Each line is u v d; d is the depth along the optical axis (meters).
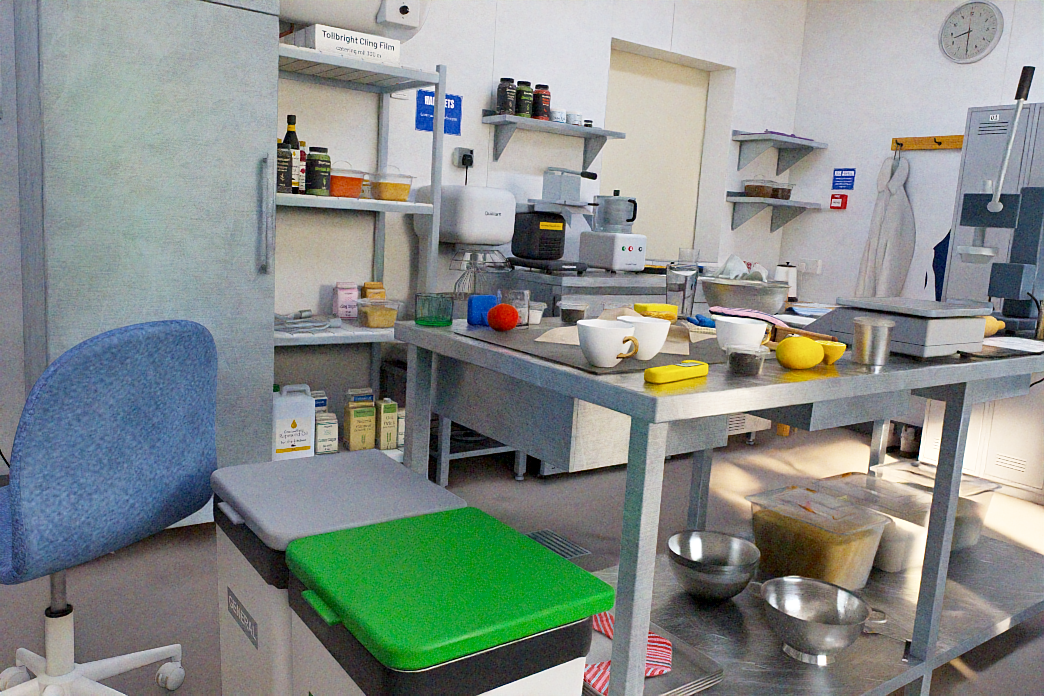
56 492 1.363
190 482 1.635
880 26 4.732
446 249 3.630
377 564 1.206
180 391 1.552
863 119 4.839
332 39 2.884
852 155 4.905
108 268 2.398
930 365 1.626
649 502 1.222
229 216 2.579
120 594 2.352
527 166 4.052
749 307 2.117
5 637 2.089
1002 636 2.439
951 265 4.014
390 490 1.530
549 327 1.837
